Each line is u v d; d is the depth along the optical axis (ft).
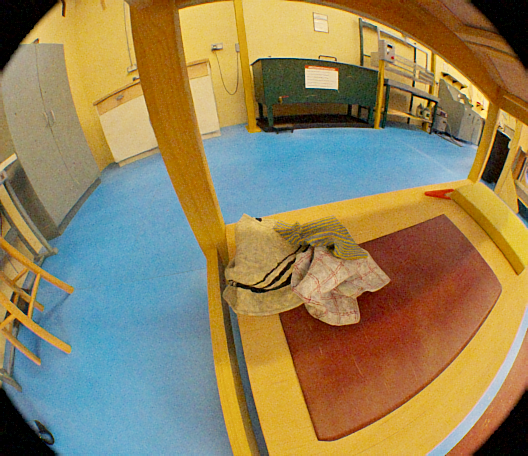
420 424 0.326
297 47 5.408
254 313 0.960
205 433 0.798
